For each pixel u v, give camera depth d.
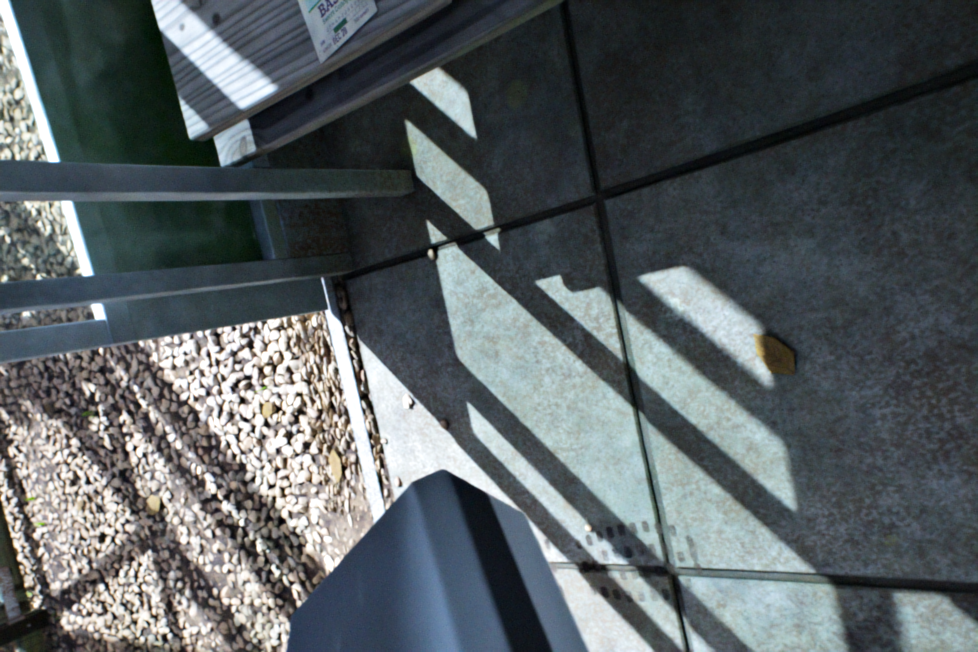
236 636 1.628
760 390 0.871
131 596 1.860
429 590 0.052
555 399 1.035
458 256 1.083
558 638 0.051
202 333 1.481
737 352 0.877
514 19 0.649
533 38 0.950
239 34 0.756
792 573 0.901
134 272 0.942
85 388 1.774
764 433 0.878
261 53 0.744
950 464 0.782
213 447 1.546
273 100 0.764
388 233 1.148
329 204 1.176
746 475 0.900
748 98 0.819
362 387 1.250
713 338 0.890
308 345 1.307
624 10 0.876
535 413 1.059
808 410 0.846
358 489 1.309
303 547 1.428
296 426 1.376
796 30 0.783
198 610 1.696
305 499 1.408
